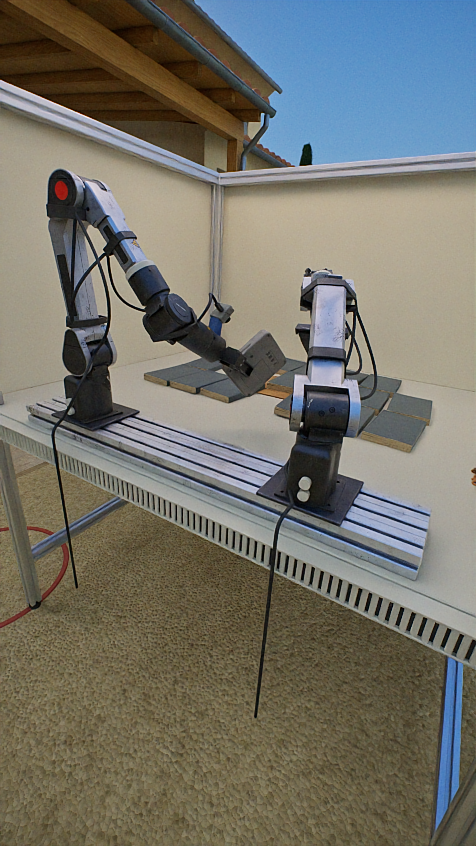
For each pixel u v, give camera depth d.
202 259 1.573
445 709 0.800
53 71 4.081
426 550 0.514
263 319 1.613
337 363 0.535
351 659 1.116
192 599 1.286
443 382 1.320
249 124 9.620
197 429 0.853
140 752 0.876
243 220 1.523
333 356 0.534
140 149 1.136
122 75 3.001
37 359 1.059
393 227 1.255
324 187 1.328
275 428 0.883
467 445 0.853
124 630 1.163
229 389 1.076
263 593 1.326
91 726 0.919
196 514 0.573
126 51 2.908
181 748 0.887
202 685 1.023
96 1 2.431
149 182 1.242
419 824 0.787
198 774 0.844
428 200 1.182
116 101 4.434
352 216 1.310
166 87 3.308
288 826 0.773
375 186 1.246
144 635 1.151
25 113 0.872
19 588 1.288
